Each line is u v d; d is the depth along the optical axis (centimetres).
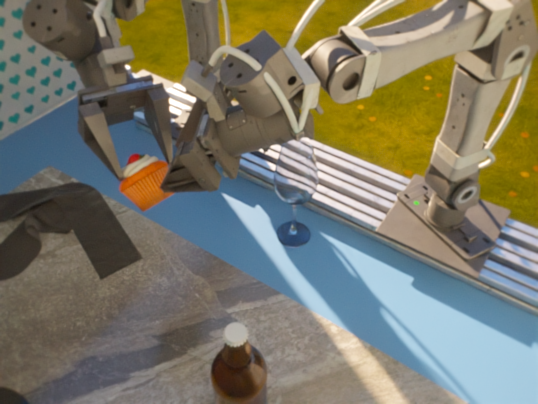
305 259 100.0
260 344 87.4
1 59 117.9
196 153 60.4
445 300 93.7
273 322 90.2
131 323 90.5
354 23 62.4
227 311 91.8
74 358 86.4
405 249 99.8
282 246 102.2
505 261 95.8
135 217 107.6
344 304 93.0
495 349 87.5
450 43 63.7
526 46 69.4
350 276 97.2
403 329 89.7
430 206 97.9
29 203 110.3
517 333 89.5
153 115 72.8
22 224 106.3
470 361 85.9
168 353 86.5
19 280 97.2
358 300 93.6
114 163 69.9
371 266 98.8
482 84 73.1
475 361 86.0
